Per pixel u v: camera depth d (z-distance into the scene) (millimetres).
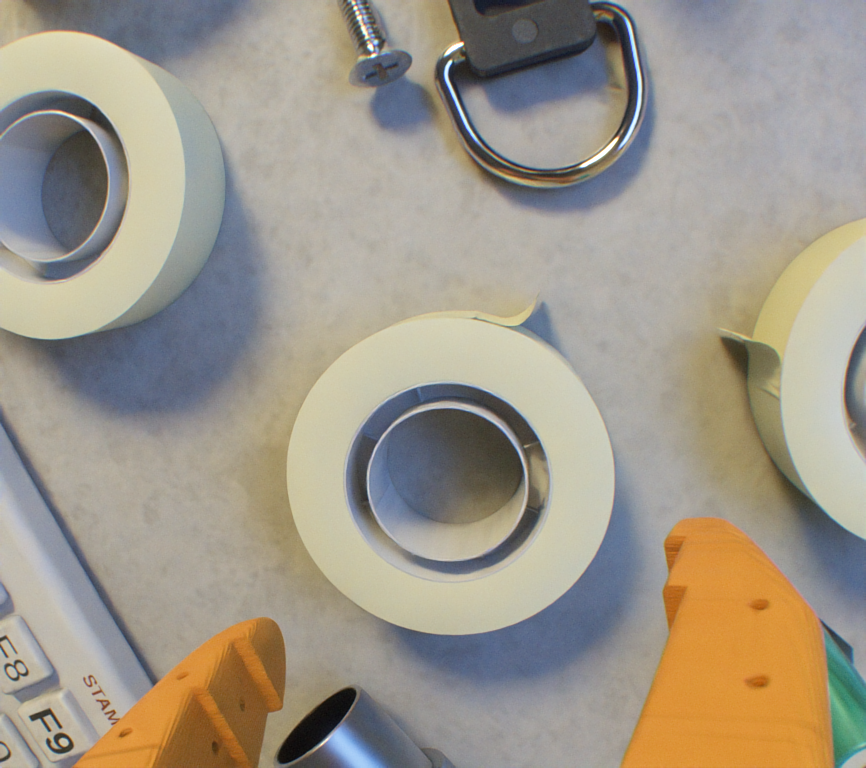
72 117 120
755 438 129
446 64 116
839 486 111
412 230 132
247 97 130
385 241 134
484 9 112
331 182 132
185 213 123
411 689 164
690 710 51
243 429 153
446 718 165
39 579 159
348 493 133
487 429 141
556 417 119
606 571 145
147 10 128
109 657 166
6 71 120
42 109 130
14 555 159
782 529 133
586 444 119
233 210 138
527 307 132
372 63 115
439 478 147
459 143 125
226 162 135
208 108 132
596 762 160
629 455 136
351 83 120
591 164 116
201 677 83
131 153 120
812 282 103
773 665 52
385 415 135
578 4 106
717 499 135
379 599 138
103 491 166
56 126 131
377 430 136
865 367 104
